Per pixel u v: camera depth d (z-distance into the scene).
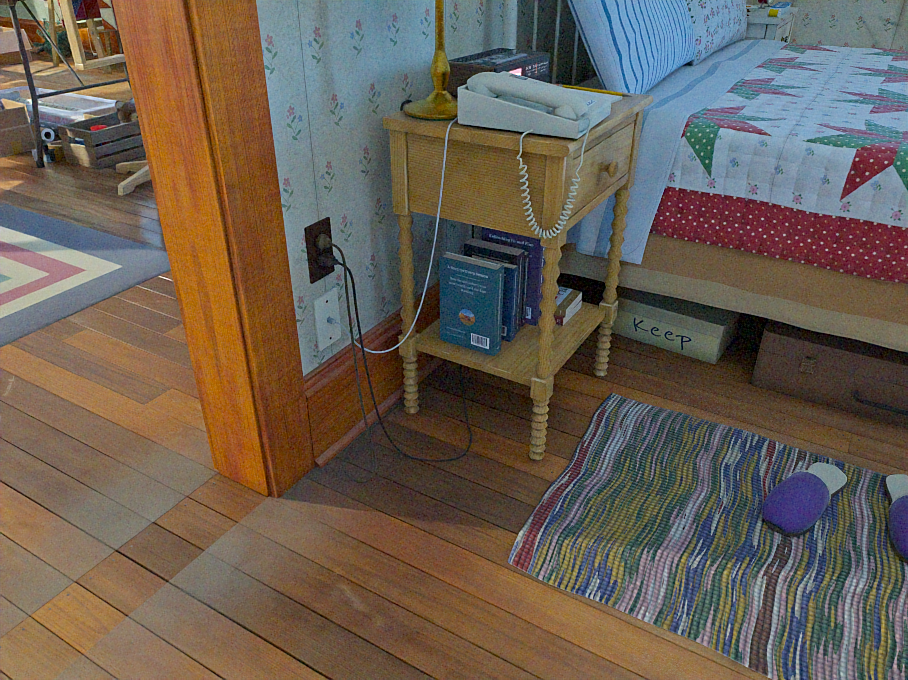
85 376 1.802
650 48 1.675
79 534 1.341
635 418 1.643
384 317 1.627
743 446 1.556
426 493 1.438
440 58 1.287
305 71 1.208
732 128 1.504
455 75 1.430
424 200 1.374
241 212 1.139
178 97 1.061
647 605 1.196
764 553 1.294
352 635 1.153
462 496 1.430
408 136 1.328
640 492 1.431
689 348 1.876
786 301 1.577
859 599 1.207
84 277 2.285
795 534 1.325
